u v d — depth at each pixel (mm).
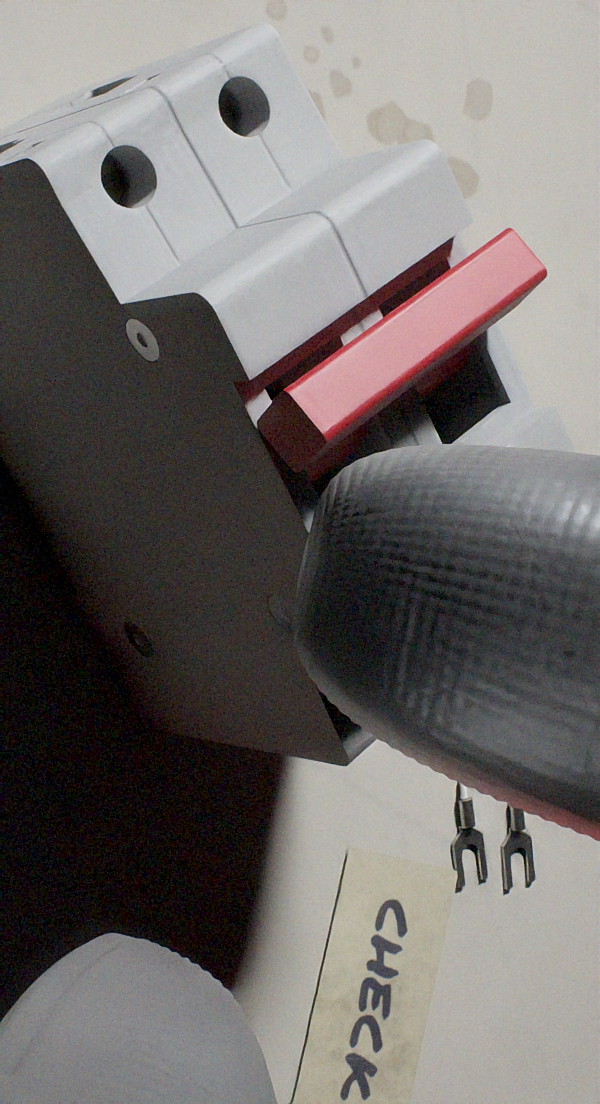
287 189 213
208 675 237
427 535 114
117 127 202
